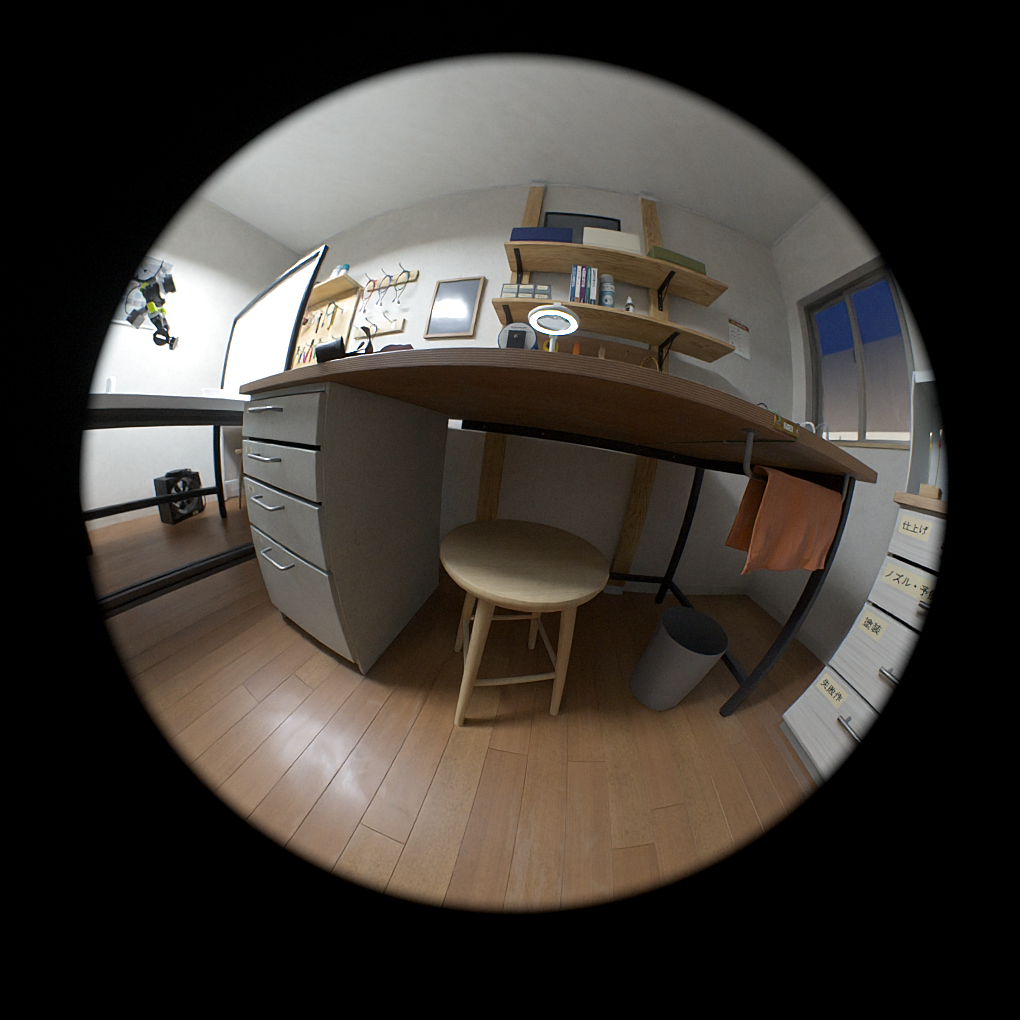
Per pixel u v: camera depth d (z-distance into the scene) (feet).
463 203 2.537
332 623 1.172
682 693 1.117
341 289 2.982
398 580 1.909
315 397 0.899
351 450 1.206
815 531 0.595
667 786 0.532
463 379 0.897
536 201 2.268
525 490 3.263
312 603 1.184
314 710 0.829
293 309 1.571
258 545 1.255
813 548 0.601
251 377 1.900
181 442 1.974
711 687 1.293
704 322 2.383
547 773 0.790
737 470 1.780
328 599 1.123
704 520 2.882
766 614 2.182
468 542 1.310
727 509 2.783
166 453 1.615
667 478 2.905
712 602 2.783
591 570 1.144
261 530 1.245
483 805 0.546
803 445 0.535
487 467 3.164
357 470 1.287
